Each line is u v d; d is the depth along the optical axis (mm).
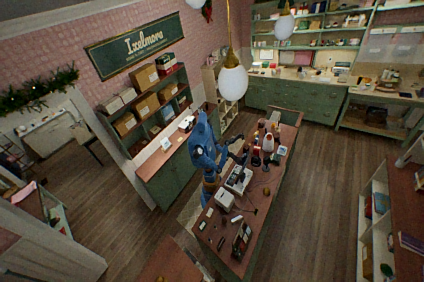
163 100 2386
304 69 3462
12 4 799
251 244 1430
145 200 2749
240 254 1360
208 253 1729
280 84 3530
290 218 2358
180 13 2442
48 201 3712
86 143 3716
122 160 2222
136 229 2764
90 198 3492
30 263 1667
